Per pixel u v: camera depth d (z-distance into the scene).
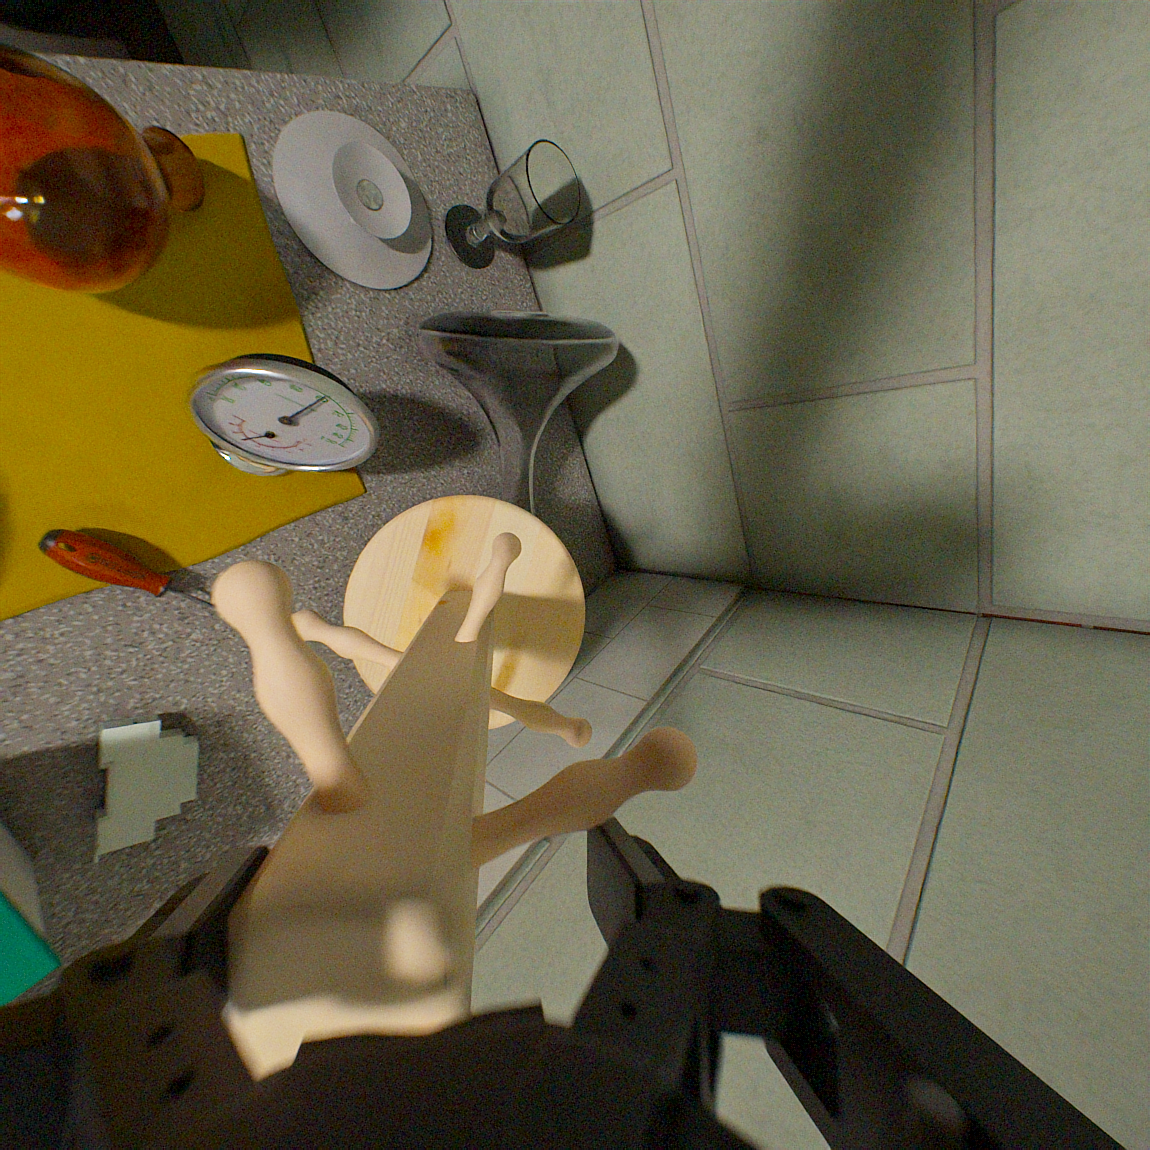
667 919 0.089
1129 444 0.374
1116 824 0.309
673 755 0.130
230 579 0.114
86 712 0.374
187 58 0.910
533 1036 0.065
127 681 0.390
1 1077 0.066
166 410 0.397
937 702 0.422
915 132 0.369
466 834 0.121
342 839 0.112
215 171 0.411
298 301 0.459
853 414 0.483
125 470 0.382
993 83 0.337
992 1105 0.055
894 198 0.393
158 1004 0.062
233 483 0.431
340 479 0.492
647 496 0.697
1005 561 0.459
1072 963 0.261
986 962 0.272
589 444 0.721
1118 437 0.376
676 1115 0.055
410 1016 0.099
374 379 0.512
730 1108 0.253
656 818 0.406
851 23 0.365
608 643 0.628
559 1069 0.051
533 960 0.341
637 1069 0.051
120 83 0.370
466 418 0.590
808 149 0.413
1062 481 0.408
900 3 0.345
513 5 0.508
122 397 0.379
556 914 0.363
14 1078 0.067
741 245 0.477
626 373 0.625
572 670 0.602
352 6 0.632
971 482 0.448
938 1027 0.066
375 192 0.479
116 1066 0.053
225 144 0.414
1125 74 0.302
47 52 0.961
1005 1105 0.055
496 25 0.528
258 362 0.332
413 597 0.427
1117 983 0.250
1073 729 0.368
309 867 0.103
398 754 0.150
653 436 0.643
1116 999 0.246
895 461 0.479
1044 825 0.320
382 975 0.098
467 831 0.122
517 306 0.634
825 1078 0.080
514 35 0.521
